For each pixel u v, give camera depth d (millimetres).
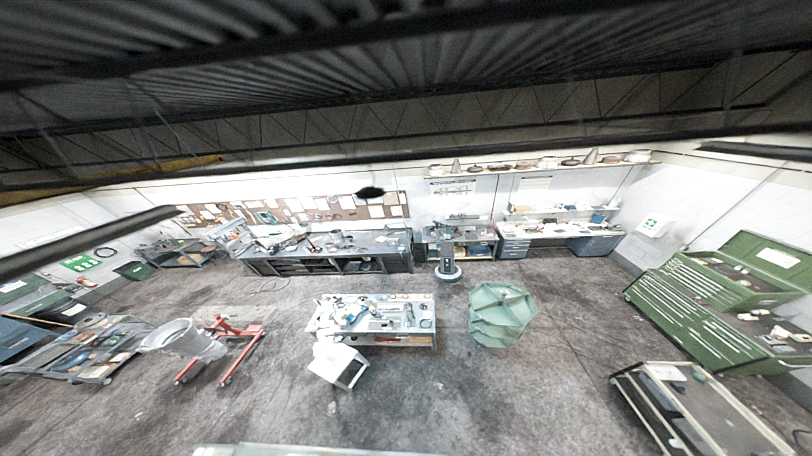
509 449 2114
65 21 621
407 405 2513
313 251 4281
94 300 4717
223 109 2570
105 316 3151
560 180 3932
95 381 2896
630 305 3474
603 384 2534
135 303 4559
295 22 750
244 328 3721
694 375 1956
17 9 549
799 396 2222
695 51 1933
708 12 1056
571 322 3292
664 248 3429
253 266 4795
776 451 1530
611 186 3976
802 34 1635
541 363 2801
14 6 544
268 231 5255
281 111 3293
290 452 1429
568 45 1428
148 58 892
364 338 3136
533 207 4395
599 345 2944
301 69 1295
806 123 968
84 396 2920
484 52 1354
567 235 4136
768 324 2233
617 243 4312
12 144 3890
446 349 3078
